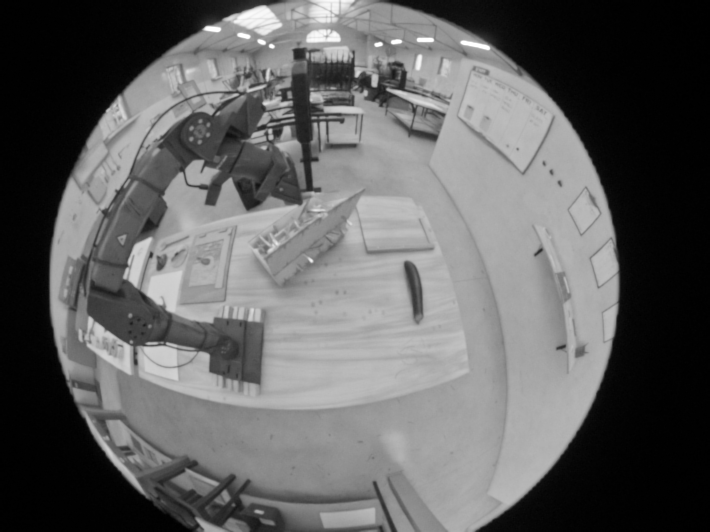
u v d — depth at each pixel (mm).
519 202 924
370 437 1053
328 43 5354
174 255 628
